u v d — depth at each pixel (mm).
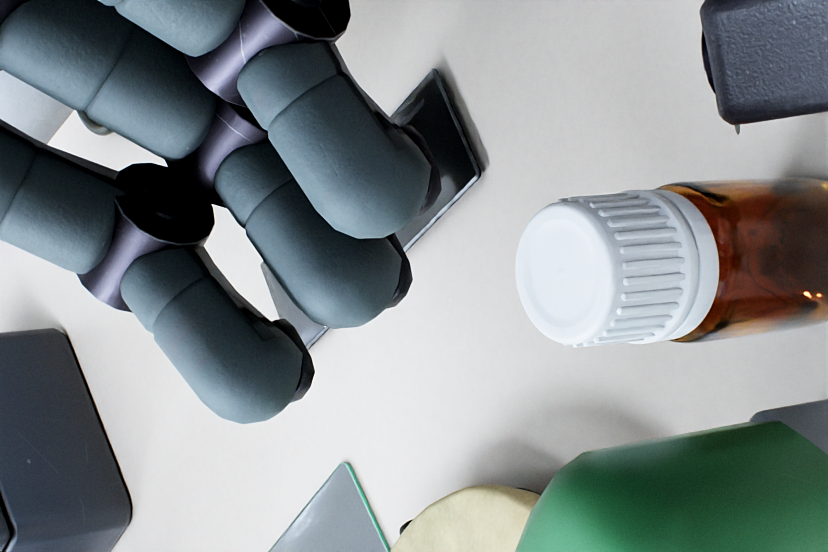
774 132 239
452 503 284
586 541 178
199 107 187
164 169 201
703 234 205
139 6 170
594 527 178
